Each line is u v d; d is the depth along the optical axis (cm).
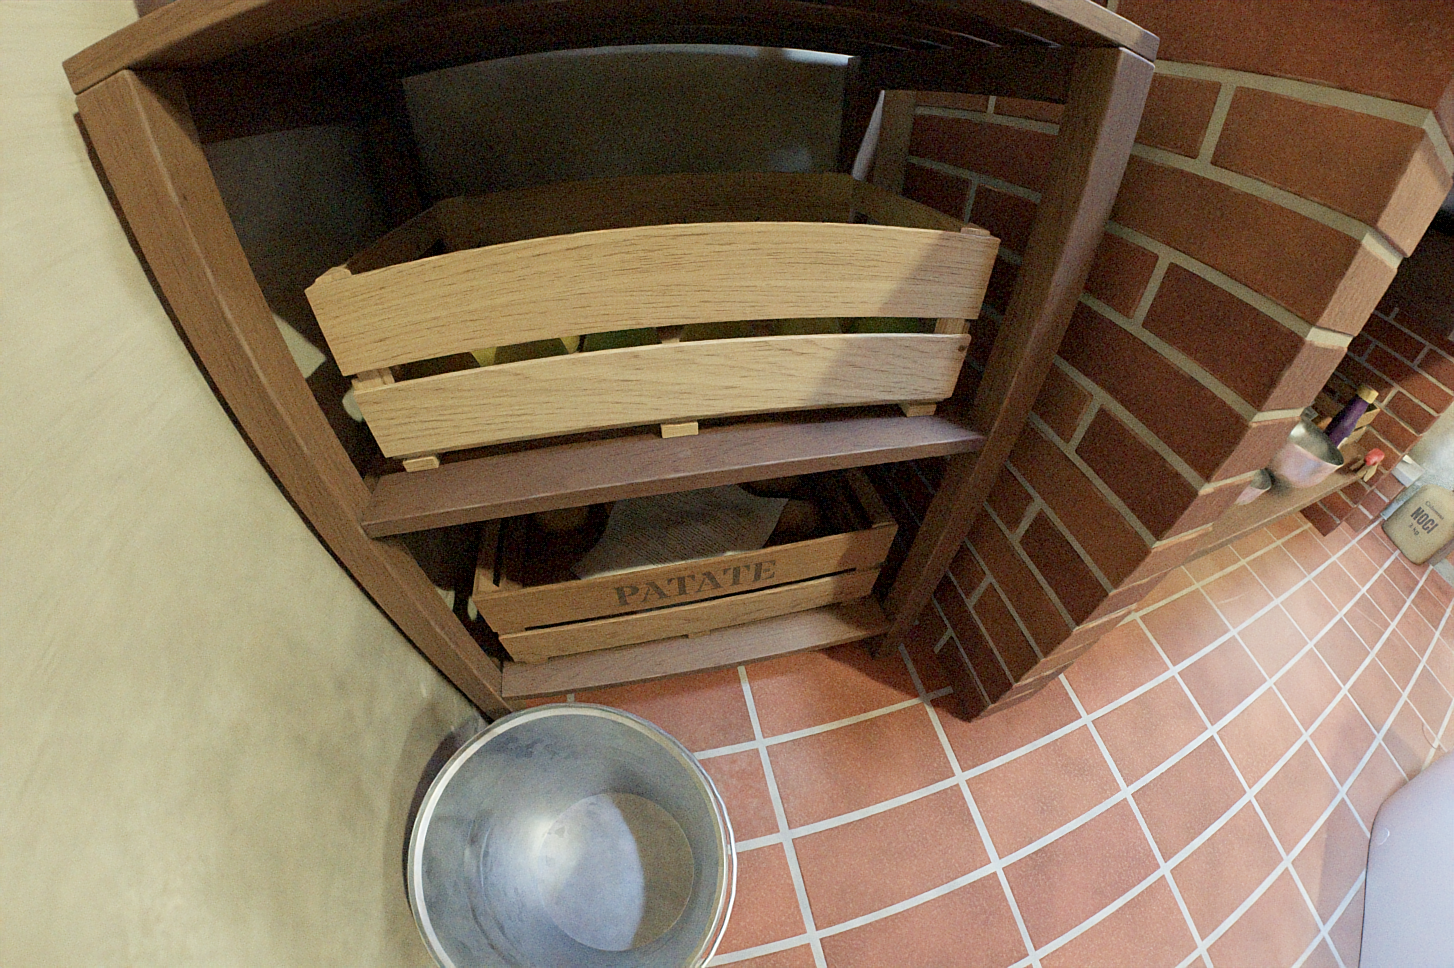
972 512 47.5
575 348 44.9
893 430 39.8
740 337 36.3
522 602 48.9
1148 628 72.2
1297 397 22.0
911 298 32.3
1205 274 23.7
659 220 50.7
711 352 33.3
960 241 29.3
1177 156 22.5
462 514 33.5
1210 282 23.4
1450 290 25.4
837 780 58.6
